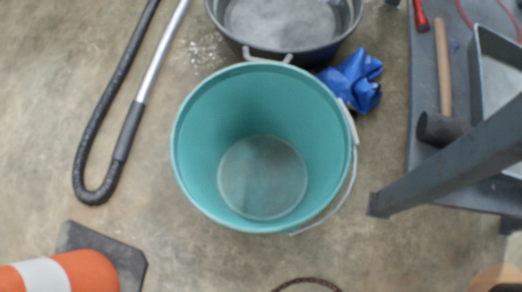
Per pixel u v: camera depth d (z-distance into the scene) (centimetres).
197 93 55.5
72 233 69.6
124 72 83.4
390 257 69.1
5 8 102.4
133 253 68.5
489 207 50.7
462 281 65.7
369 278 67.7
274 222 62.9
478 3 68.4
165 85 84.6
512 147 24.5
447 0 67.9
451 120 50.4
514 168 52.8
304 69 82.5
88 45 90.5
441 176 39.4
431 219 71.7
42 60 89.7
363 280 67.6
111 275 64.2
